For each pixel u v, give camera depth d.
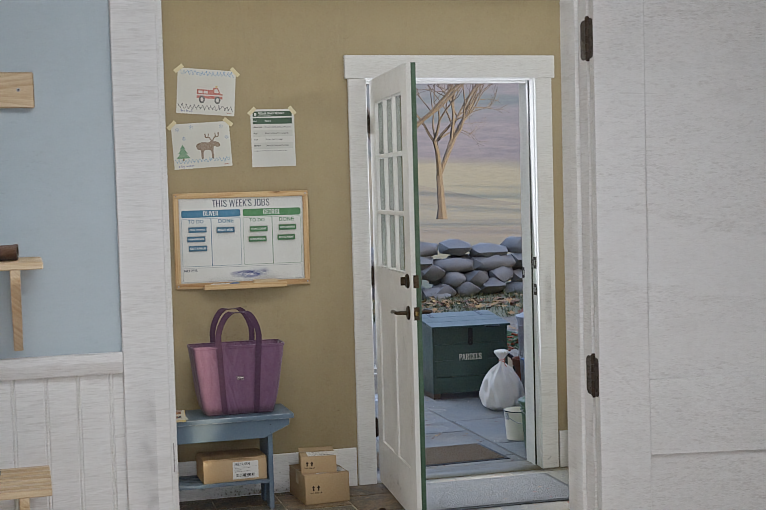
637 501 2.887
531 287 6.731
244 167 6.243
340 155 6.370
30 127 2.560
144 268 2.615
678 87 2.858
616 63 2.831
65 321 2.595
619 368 2.867
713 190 2.878
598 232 2.846
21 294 2.569
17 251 2.483
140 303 2.616
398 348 5.944
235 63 6.208
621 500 2.883
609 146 2.839
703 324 2.892
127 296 2.609
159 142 2.613
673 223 2.873
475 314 9.347
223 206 6.214
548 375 6.709
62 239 2.586
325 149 6.348
